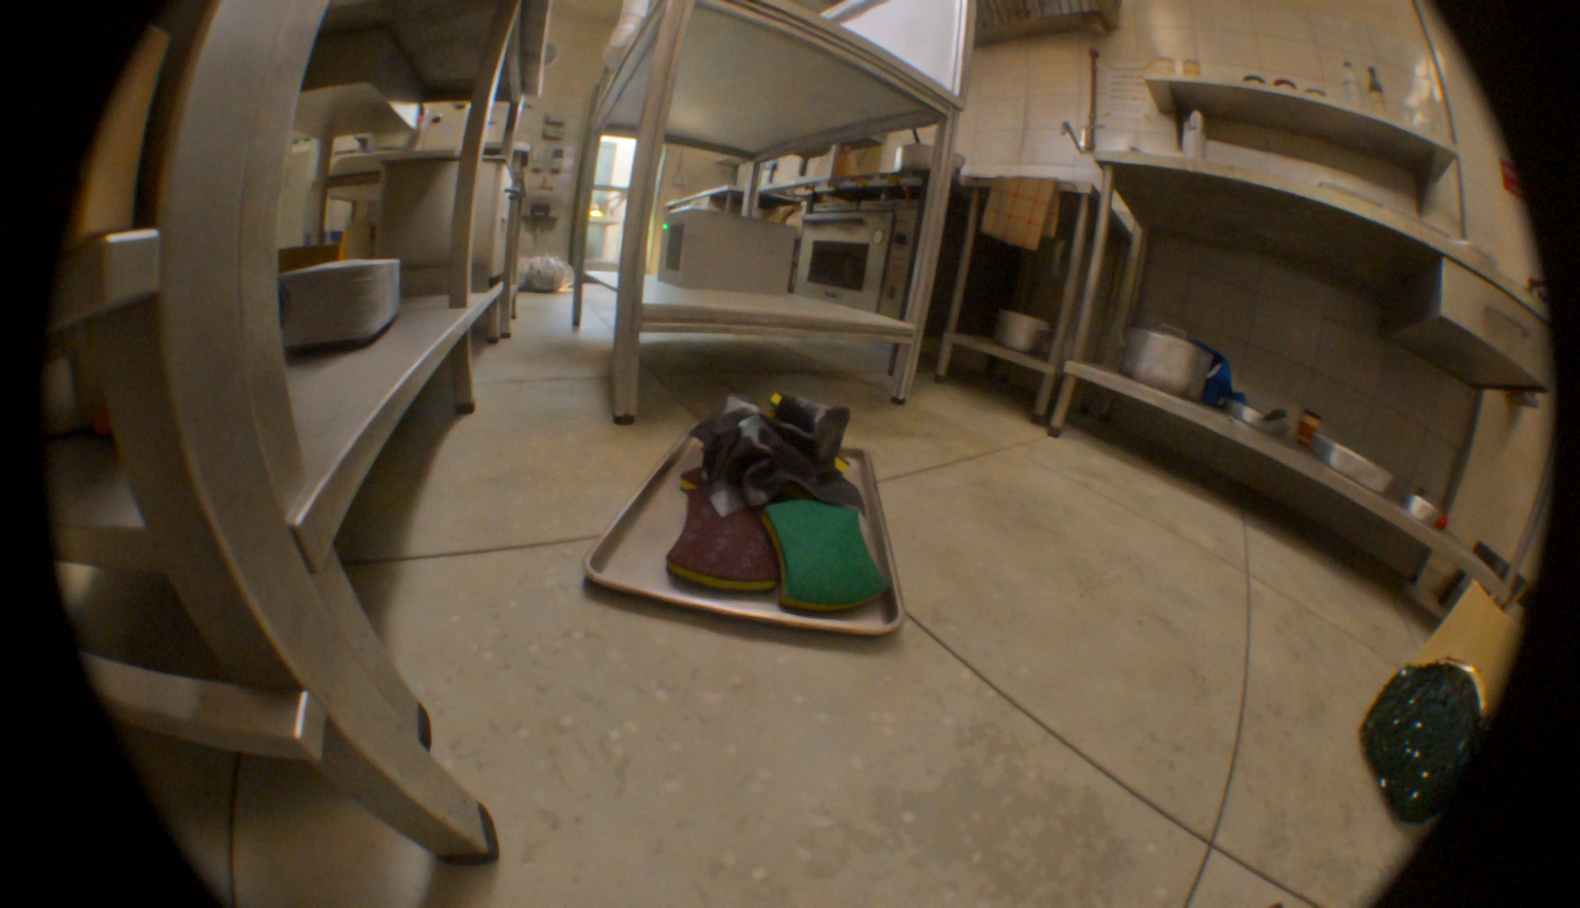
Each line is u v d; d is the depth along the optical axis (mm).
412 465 475
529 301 2227
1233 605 402
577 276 1553
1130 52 1046
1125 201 1074
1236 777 151
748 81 960
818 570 410
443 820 89
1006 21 1404
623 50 971
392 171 584
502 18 420
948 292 1590
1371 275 399
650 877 140
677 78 948
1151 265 1266
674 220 1177
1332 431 679
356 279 283
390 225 633
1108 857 136
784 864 164
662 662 311
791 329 896
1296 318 781
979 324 1788
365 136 1849
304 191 1554
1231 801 131
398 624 244
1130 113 1161
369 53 362
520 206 1453
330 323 272
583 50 2835
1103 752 232
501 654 267
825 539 447
